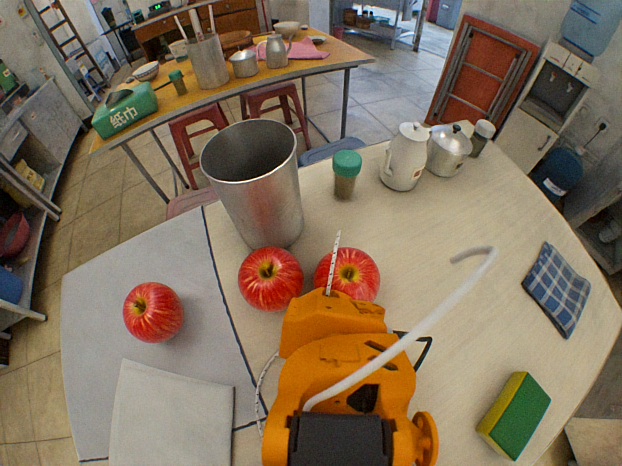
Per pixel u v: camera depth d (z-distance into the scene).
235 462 0.202
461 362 0.247
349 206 0.367
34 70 1.044
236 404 0.237
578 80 0.640
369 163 0.412
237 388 0.246
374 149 0.431
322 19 1.875
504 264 0.307
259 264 0.252
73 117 1.676
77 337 0.268
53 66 1.243
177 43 0.744
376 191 0.380
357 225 0.349
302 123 1.309
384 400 0.084
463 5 0.940
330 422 0.068
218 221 0.363
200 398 0.234
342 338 0.121
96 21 2.241
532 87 0.877
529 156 1.069
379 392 0.089
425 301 0.290
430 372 0.246
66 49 2.050
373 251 0.328
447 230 0.340
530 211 0.353
